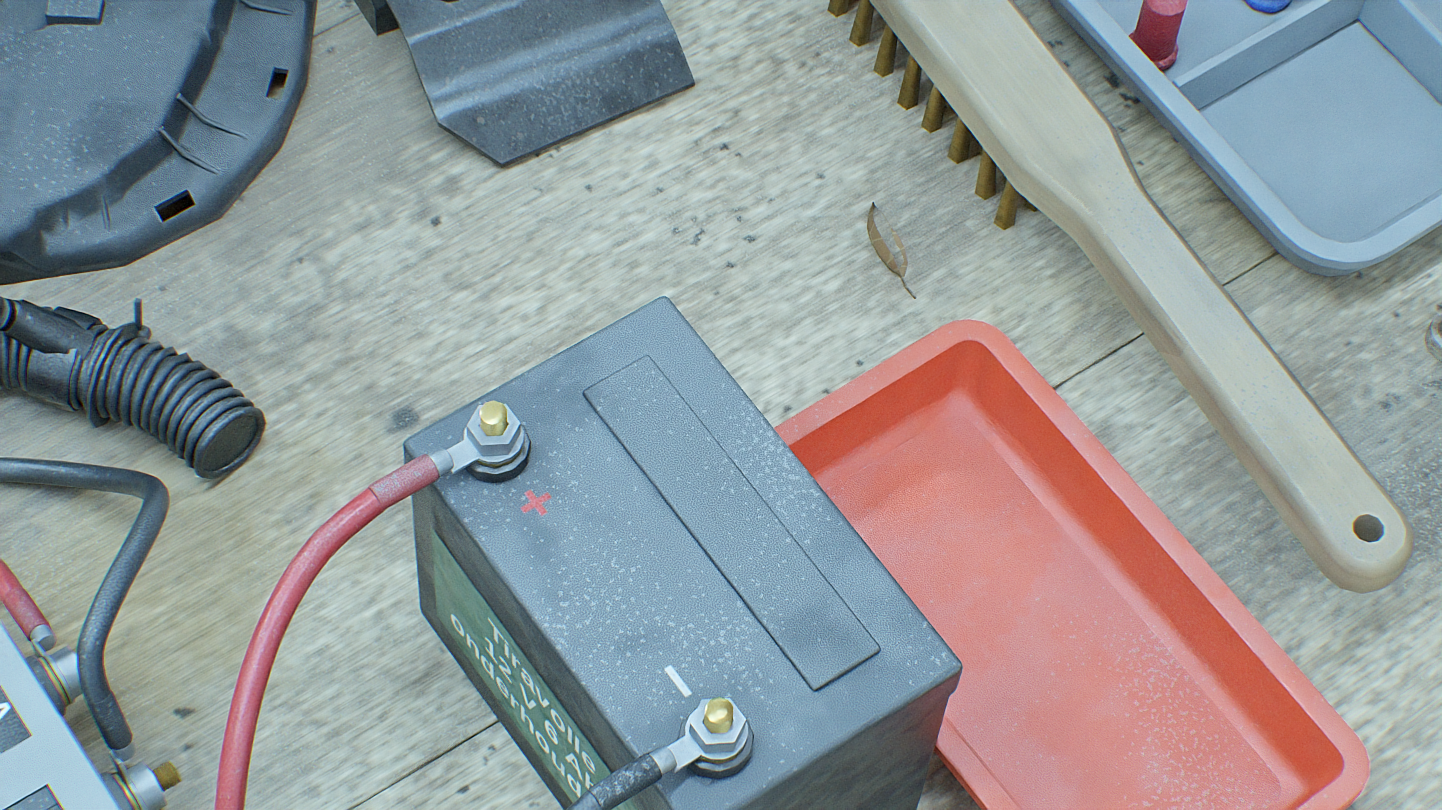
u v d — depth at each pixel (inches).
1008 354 29.56
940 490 29.63
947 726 27.49
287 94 31.24
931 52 30.72
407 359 30.10
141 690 28.08
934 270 31.04
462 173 31.28
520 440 25.58
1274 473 28.44
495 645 26.64
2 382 29.16
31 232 29.82
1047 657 28.78
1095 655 28.82
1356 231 31.53
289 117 31.30
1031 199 30.20
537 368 26.30
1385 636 29.21
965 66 30.55
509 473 25.60
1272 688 28.08
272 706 28.09
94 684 25.62
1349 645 29.14
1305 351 30.83
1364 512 28.20
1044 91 30.46
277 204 30.94
